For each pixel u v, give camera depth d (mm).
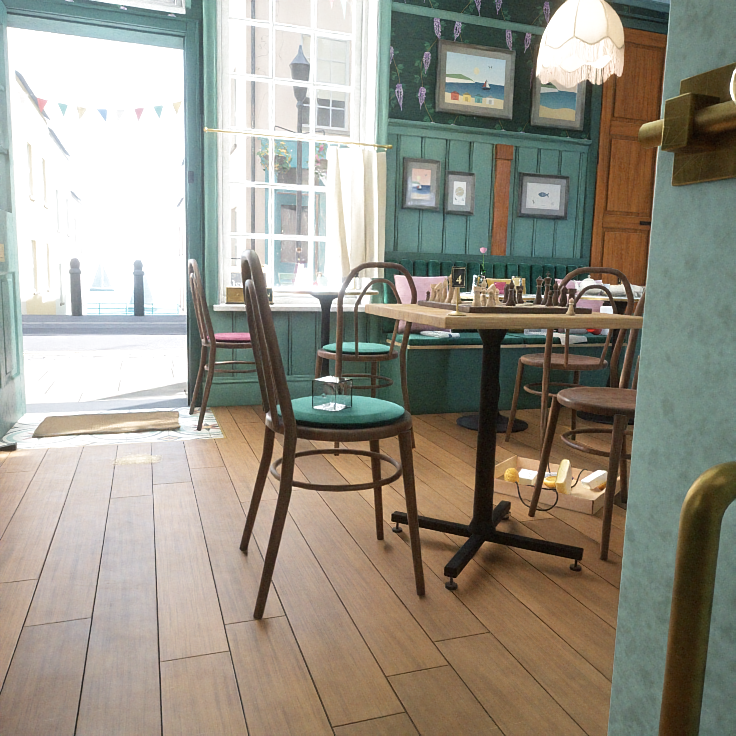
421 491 2524
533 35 4337
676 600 208
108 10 3490
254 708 1250
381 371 4251
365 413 1663
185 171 3801
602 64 3658
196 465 2784
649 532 274
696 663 207
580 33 3313
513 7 4263
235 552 1937
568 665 1415
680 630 208
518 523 2222
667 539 265
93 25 3543
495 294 1895
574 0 3391
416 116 4155
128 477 2602
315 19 4050
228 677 1342
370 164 3959
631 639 285
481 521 1965
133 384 4669
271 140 4067
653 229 267
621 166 4671
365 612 1614
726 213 235
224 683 1323
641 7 4568
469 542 1901
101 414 3649
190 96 3687
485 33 4226
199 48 3686
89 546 1954
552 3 4348
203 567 1835
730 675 239
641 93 4638
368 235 4020
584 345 4194
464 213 4330
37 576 1757
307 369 4162
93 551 1920
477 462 1958
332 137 4189
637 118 4656
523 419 3849
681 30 252
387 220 4192
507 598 1702
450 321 1532
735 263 232
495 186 4387
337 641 1484
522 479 2622
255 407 3991
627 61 4563
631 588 284
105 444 3074
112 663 1381
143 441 3145
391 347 3073
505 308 1727
